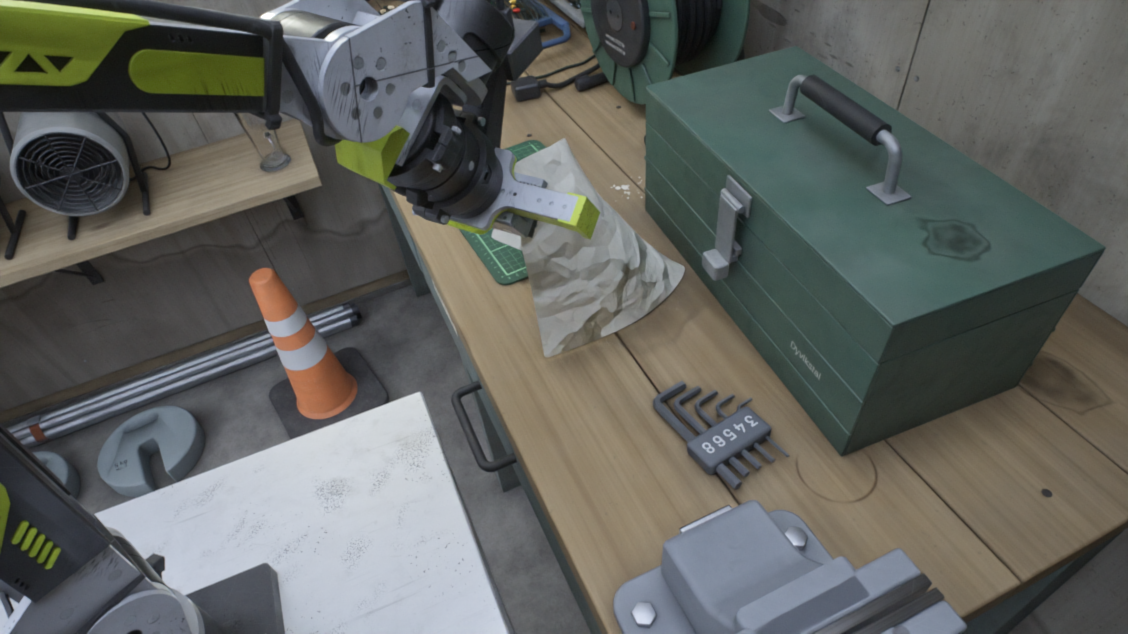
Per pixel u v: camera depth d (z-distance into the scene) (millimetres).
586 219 461
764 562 449
